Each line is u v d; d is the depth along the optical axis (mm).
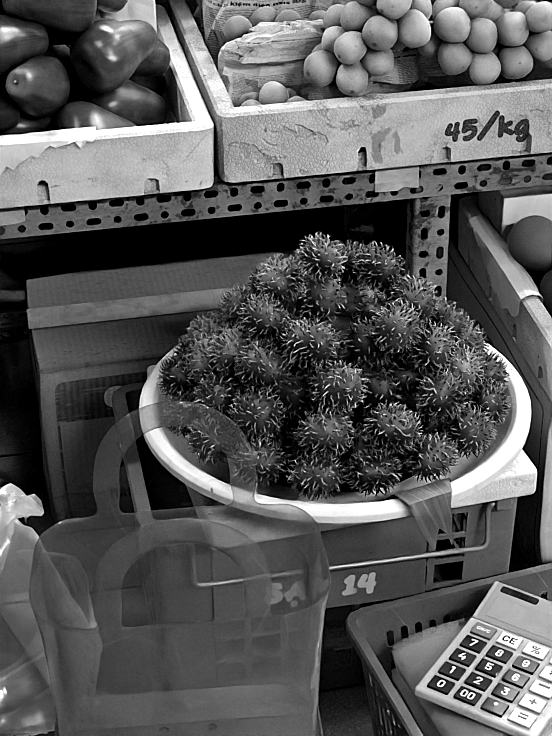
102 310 1980
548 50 1722
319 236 1573
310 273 1567
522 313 1793
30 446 2165
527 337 1787
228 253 2618
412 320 1537
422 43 1677
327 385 1502
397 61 1809
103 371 1892
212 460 1550
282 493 1578
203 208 1747
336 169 1735
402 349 1537
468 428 1547
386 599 1704
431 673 1553
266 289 1583
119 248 2634
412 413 1532
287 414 1615
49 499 2040
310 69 1706
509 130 1747
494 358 1653
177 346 1736
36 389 2116
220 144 1703
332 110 1698
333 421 1502
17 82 1638
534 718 1497
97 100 1741
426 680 1545
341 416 1508
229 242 2650
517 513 1918
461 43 1715
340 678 1758
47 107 1682
